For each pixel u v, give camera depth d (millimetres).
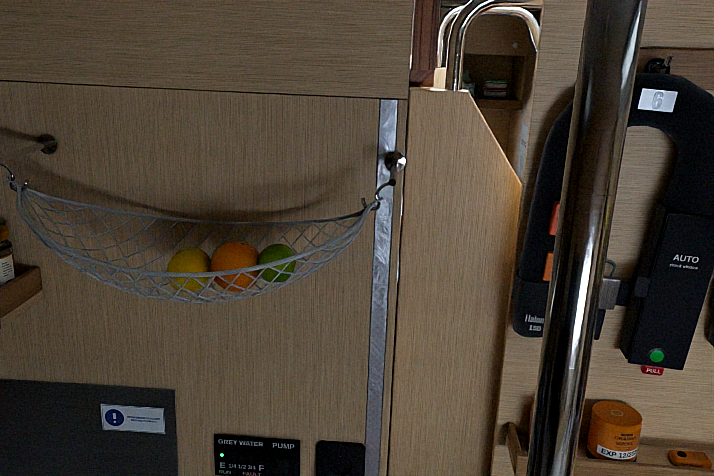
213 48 958
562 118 1020
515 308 1136
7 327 1121
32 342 1126
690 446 1229
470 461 1342
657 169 1084
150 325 1099
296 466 1150
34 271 1063
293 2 930
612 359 1189
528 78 3516
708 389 1192
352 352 1086
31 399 1154
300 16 935
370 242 1027
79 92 992
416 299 1246
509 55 3941
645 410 1214
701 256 1052
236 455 1153
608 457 1154
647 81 986
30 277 1052
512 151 3894
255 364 1106
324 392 1112
